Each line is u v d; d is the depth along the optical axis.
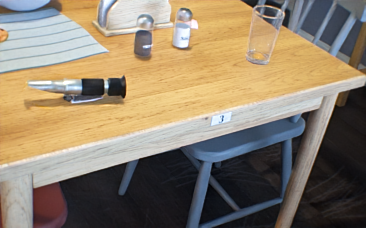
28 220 0.814
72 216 1.640
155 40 1.105
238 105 0.921
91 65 0.970
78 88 0.839
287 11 3.095
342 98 2.464
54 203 1.046
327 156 2.127
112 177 1.826
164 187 1.820
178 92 0.930
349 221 1.806
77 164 0.824
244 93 0.961
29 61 0.948
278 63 1.093
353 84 1.090
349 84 1.081
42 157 0.726
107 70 0.962
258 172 1.969
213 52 1.095
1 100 0.829
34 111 0.815
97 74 0.944
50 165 0.741
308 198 1.880
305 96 1.014
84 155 0.767
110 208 1.694
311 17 2.964
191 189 1.831
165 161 1.946
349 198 1.914
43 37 1.041
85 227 1.608
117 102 0.872
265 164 2.019
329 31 2.874
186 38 1.071
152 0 1.113
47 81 0.827
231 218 1.483
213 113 0.888
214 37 1.163
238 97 0.945
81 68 0.955
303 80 1.041
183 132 0.866
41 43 1.017
